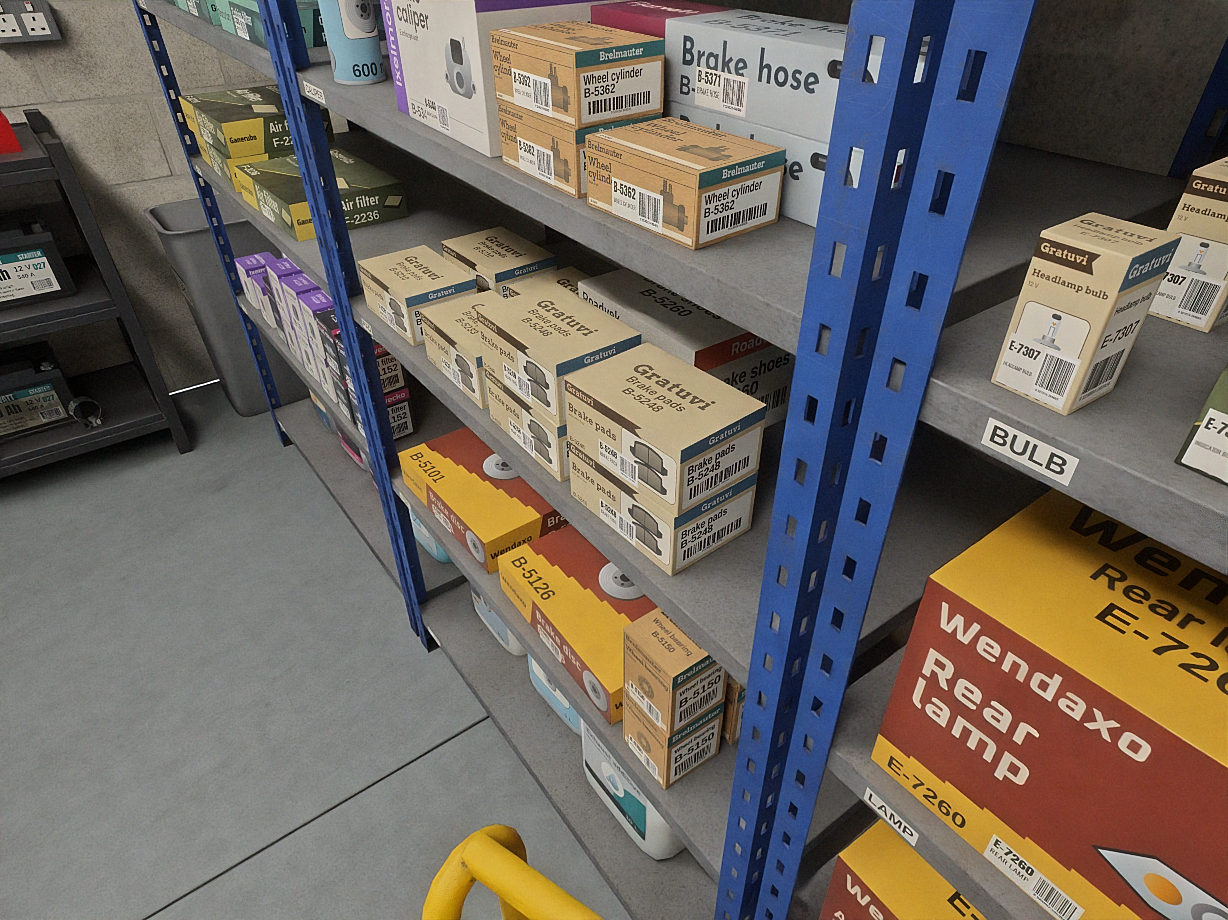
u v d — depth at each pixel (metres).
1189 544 0.352
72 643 1.844
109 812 1.514
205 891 1.395
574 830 1.347
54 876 1.423
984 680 0.499
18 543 2.121
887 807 0.600
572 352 0.836
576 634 1.103
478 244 1.293
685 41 0.651
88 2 2.133
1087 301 0.367
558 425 0.862
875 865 0.718
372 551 1.932
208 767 1.584
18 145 1.973
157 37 1.833
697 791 0.990
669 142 0.603
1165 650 0.456
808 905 0.883
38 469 2.382
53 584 1.997
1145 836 0.451
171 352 2.662
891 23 0.371
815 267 0.460
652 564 0.799
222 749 1.615
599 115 0.641
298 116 1.139
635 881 1.277
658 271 0.588
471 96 0.755
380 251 1.476
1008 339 0.405
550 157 0.678
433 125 0.849
